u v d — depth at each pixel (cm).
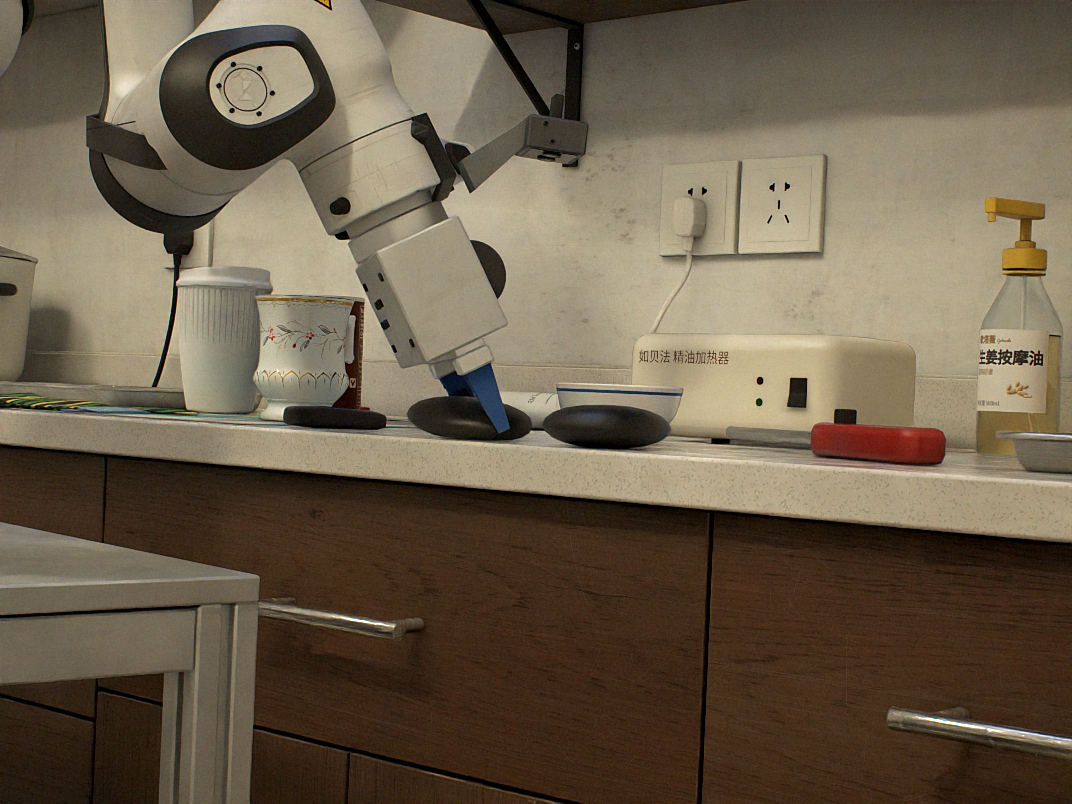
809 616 96.1
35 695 145.2
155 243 215.4
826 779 95.1
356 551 120.1
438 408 116.3
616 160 167.7
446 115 182.9
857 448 105.3
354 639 120.0
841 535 94.9
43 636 93.7
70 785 141.5
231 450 126.1
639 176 165.8
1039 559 87.3
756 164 156.0
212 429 127.6
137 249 217.8
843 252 150.9
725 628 99.7
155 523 135.0
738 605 99.2
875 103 149.2
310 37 111.8
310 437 120.5
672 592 102.2
